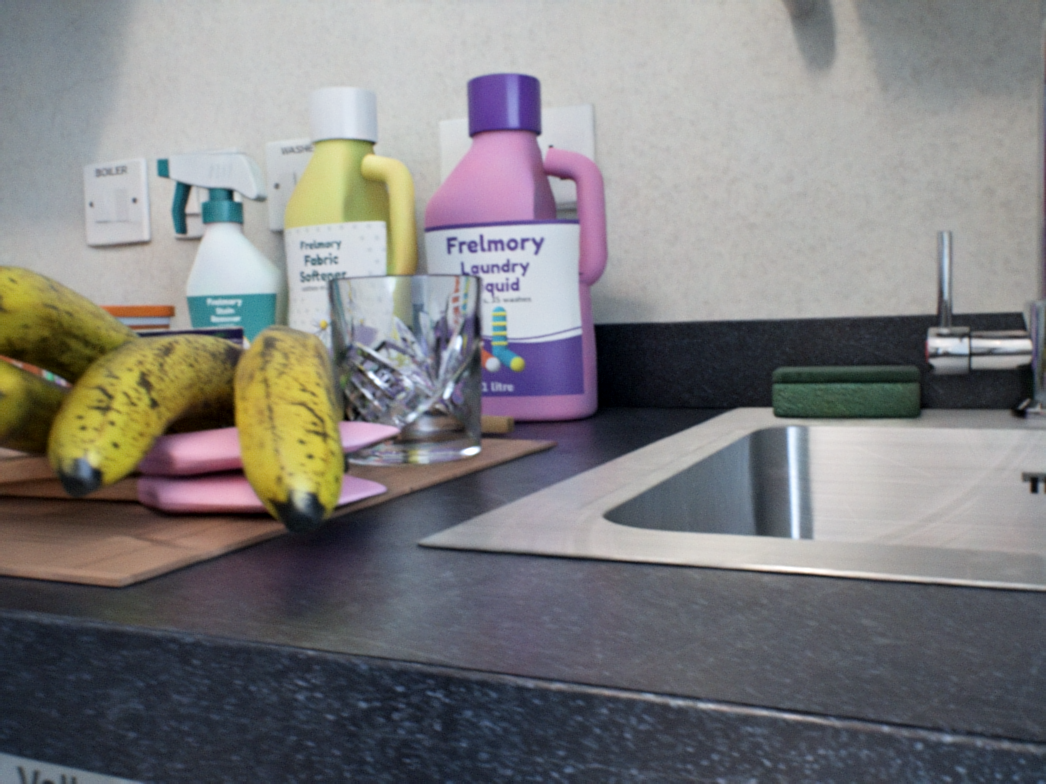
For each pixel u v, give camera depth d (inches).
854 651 8.73
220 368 17.60
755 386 31.17
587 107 33.18
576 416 29.21
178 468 15.21
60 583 11.95
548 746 8.22
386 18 36.35
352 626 9.89
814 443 25.71
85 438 13.97
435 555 12.81
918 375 26.33
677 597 10.57
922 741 7.03
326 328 32.00
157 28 40.63
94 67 42.14
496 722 8.40
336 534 14.29
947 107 29.12
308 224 32.04
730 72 31.54
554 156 29.37
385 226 33.51
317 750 9.17
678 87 32.24
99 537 14.03
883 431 25.02
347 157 31.88
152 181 41.33
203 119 40.03
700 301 32.47
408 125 36.31
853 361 29.94
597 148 33.49
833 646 8.87
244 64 39.03
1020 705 7.44
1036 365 25.52
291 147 38.02
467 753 8.53
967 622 9.44
